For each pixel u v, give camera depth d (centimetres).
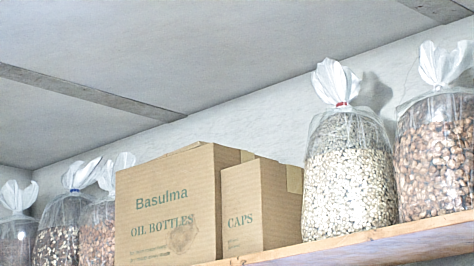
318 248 168.6
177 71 213.6
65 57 203.8
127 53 202.6
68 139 260.8
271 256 176.3
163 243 202.1
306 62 210.4
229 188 194.2
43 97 227.7
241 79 219.6
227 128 232.0
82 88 221.5
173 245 199.9
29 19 184.6
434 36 193.1
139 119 245.7
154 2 178.9
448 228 152.4
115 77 216.1
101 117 243.3
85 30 190.4
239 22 188.7
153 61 207.4
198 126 239.9
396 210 174.1
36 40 194.5
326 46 201.9
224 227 193.1
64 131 253.8
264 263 179.9
